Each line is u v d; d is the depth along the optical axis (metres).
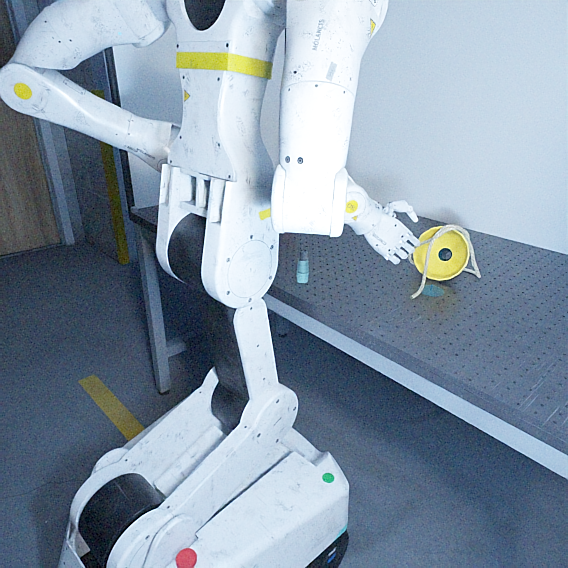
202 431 1.113
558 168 1.195
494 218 1.356
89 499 0.919
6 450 1.603
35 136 3.085
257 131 0.776
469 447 1.643
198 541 0.907
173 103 1.528
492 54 1.236
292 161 0.532
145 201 1.578
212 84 0.708
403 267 1.141
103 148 2.744
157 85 1.471
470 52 1.277
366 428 1.719
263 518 0.954
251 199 0.755
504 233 1.347
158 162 0.983
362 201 0.851
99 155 2.827
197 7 0.707
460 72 1.311
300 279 1.042
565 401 0.687
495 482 1.507
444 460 1.586
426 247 1.116
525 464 1.579
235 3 0.641
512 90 1.224
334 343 0.951
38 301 2.597
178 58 0.751
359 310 0.934
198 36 0.707
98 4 0.789
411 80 1.429
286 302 1.020
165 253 0.853
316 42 0.508
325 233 0.569
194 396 1.080
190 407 1.057
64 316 2.448
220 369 1.029
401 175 1.553
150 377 1.981
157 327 1.728
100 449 1.608
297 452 1.204
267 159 0.769
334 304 0.956
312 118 0.510
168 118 1.534
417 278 1.082
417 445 1.646
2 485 1.472
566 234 1.225
